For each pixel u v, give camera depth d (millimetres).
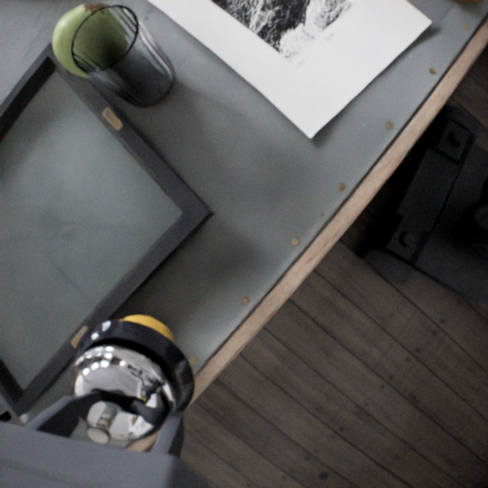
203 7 330
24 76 347
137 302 345
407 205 963
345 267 1181
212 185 331
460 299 1110
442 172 944
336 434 1185
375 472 1157
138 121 344
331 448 1187
